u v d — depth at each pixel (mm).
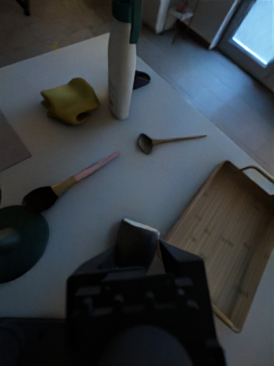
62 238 243
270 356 238
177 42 1852
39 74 352
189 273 106
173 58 1722
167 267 144
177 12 1617
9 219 229
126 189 292
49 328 196
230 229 298
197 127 384
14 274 210
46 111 320
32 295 212
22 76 341
